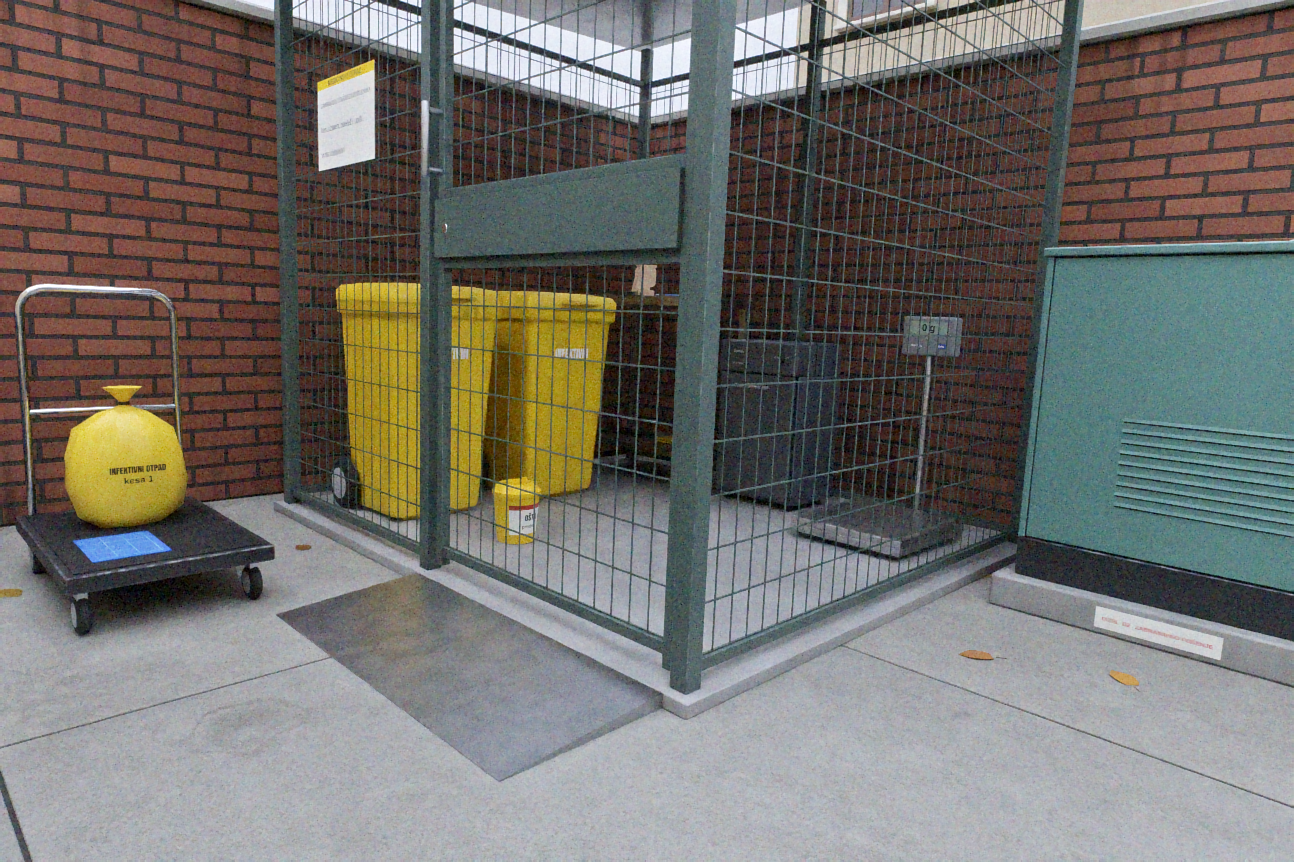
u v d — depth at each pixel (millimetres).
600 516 3229
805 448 3429
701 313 1619
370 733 1583
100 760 1453
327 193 3523
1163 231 2970
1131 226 3041
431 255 2346
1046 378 2377
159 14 3002
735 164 4335
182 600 2237
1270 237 2751
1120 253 2209
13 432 2850
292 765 1462
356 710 1671
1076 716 1778
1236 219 2814
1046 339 2373
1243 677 2023
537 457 3399
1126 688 1931
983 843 1323
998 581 2466
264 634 2032
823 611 2113
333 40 3440
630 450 4445
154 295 2574
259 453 3457
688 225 1641
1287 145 2703
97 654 1879
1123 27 2990
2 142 2731
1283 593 2015
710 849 1279
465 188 2206
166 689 1726
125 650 1907
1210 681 1991
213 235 3225
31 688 1705
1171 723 1764
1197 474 2124
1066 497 2360
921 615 2365
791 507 3529
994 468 3466
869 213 3799
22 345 2348
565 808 1369
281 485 3541
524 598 2267
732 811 1381
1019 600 2425
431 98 2285
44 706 1633
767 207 4207
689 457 1669
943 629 2262
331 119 2755
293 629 2071
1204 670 2056
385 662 1882
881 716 1740
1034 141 2957
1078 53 2856
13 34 2716
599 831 1312
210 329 3260
